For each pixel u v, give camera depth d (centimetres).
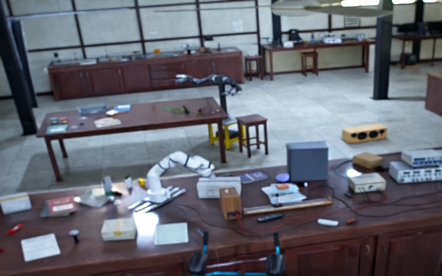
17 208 383.3
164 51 1089.9
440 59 1218.5
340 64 1175.5
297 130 771.3
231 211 351.4
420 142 695.3
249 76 1151.8
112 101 1003.1
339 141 715.8
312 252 340.3
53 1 997.2
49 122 640.4
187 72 1049.8
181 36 1080.4
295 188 385.2
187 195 396.9
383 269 361.0
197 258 283.6
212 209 372.0
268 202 378.0
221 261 329.3
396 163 404.9
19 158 719.6
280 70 1156.1
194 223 353.2
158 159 686.2
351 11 180.2
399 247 352.8
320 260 344.8
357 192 385.6
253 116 669.3
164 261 322.5
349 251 345.7
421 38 1120.9
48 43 1036.2
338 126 779.5
